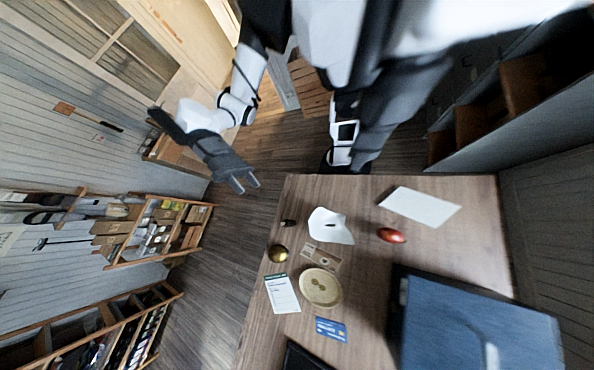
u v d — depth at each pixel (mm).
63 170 1064
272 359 389
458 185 355
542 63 507
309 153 1586
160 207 1437
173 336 1478
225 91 421
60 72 996
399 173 1128
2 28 819
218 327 1306
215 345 1258
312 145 1610
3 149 868
